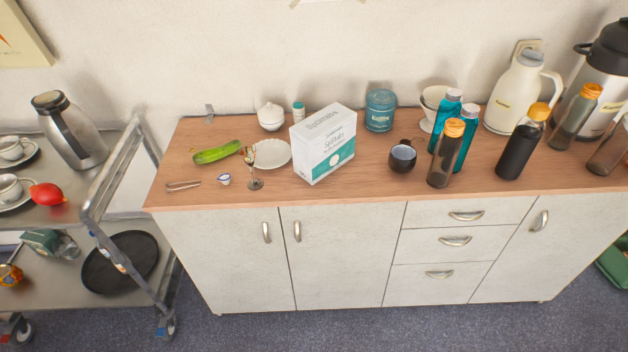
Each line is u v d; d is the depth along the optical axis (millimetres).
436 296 1515
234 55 1161
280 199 1008
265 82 1238
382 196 1002
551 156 1094
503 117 1128
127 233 1645
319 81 1241
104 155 1197
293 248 1201
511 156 966
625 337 1529
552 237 1193
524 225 1136
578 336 1538
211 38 1117
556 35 1141
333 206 1037
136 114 1210
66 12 1048
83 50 1135
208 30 1098
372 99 1146
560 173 1040
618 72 960
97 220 1027
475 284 1440
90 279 1488
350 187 1032
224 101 1291
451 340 1545
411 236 1166
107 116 1327
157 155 1479
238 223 1086
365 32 1116
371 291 1463
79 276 1504
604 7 1080
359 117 1278
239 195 1025
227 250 1199
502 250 1251
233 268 1290
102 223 1707
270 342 1567
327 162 1031
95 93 1253
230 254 1218
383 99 1143
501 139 1161
